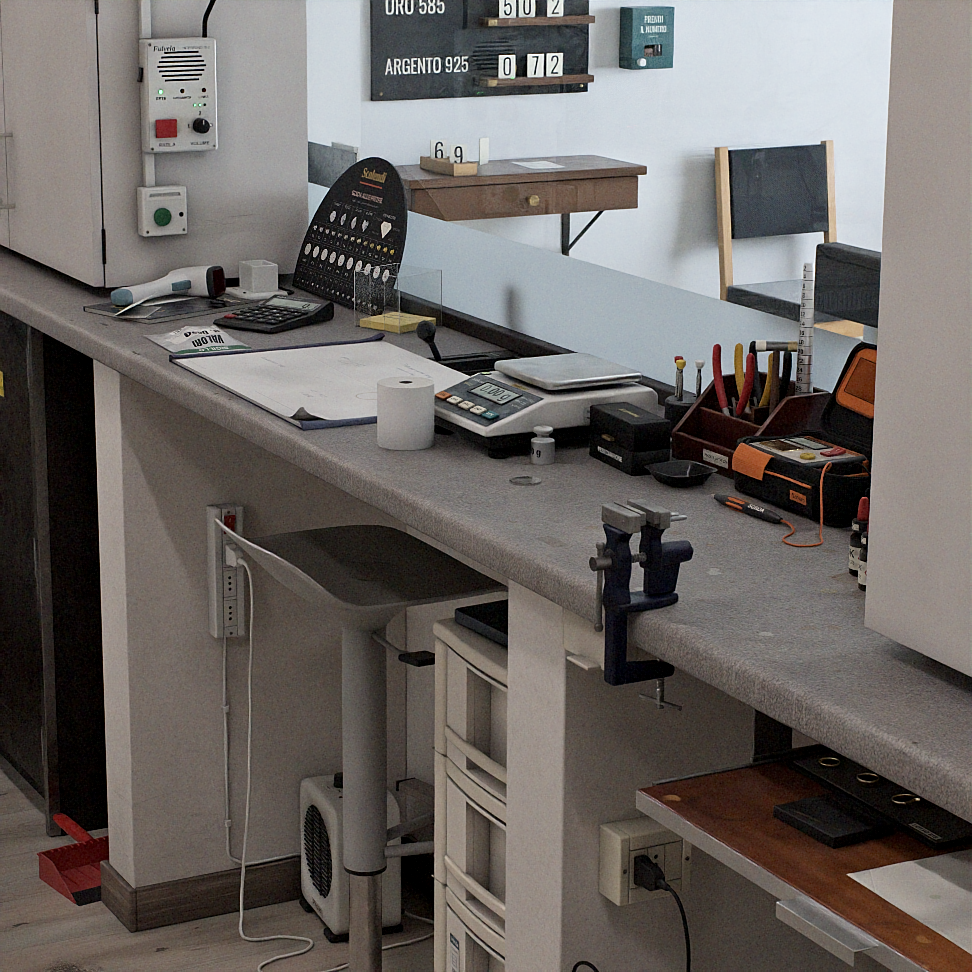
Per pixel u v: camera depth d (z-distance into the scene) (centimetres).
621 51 734.7
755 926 291.4
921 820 224.5
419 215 403.0
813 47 769.2
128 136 411.5
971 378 216.5
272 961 399.8
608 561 245.2
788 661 232.1
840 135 781.2
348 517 413.5
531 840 282.0
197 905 414.8
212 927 412.6
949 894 209.9
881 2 777.4
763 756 240.7
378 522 416.4
